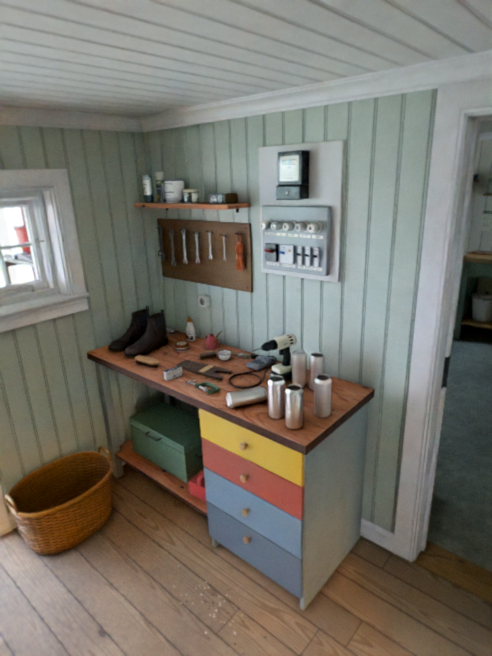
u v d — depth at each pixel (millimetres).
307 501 1714
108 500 2390
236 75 1533
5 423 2272
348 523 2094
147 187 2429
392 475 2059
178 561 2159
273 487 1770
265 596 1962
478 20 1052
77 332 2483
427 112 1546
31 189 2134
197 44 1159
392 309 1834
